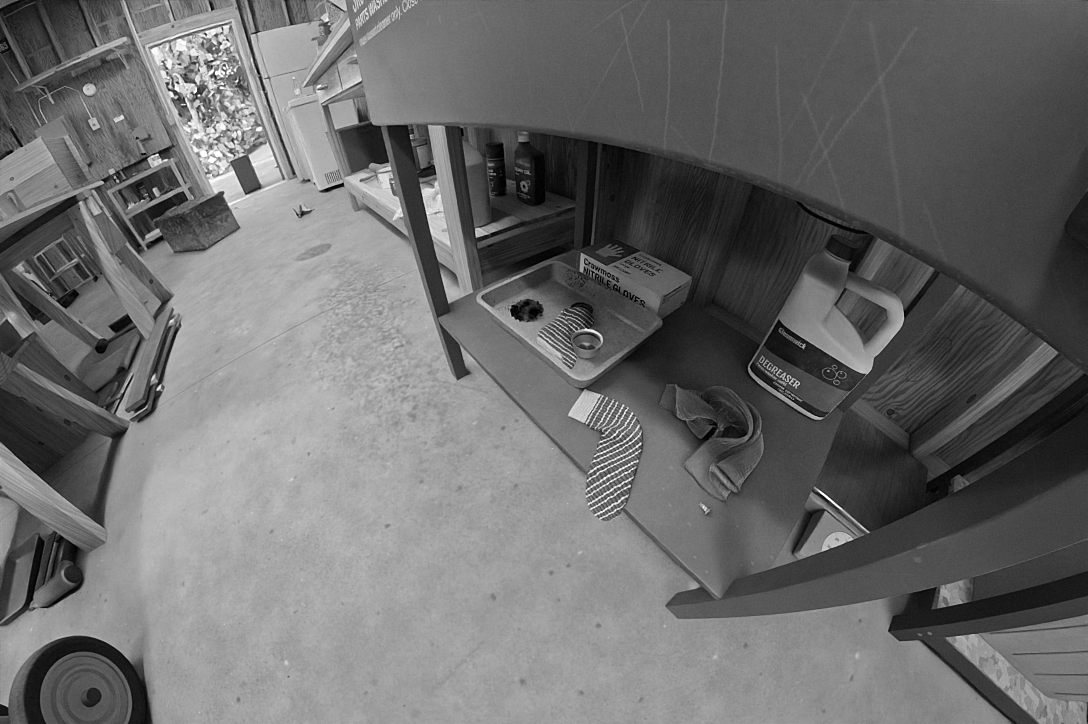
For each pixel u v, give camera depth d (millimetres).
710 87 91
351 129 1734
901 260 475
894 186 63
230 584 447
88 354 1019
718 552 335
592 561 520
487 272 882
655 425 469
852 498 473
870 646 332
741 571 315
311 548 522
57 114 1059
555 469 650
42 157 467
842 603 154
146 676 278
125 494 539
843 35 50
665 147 121
